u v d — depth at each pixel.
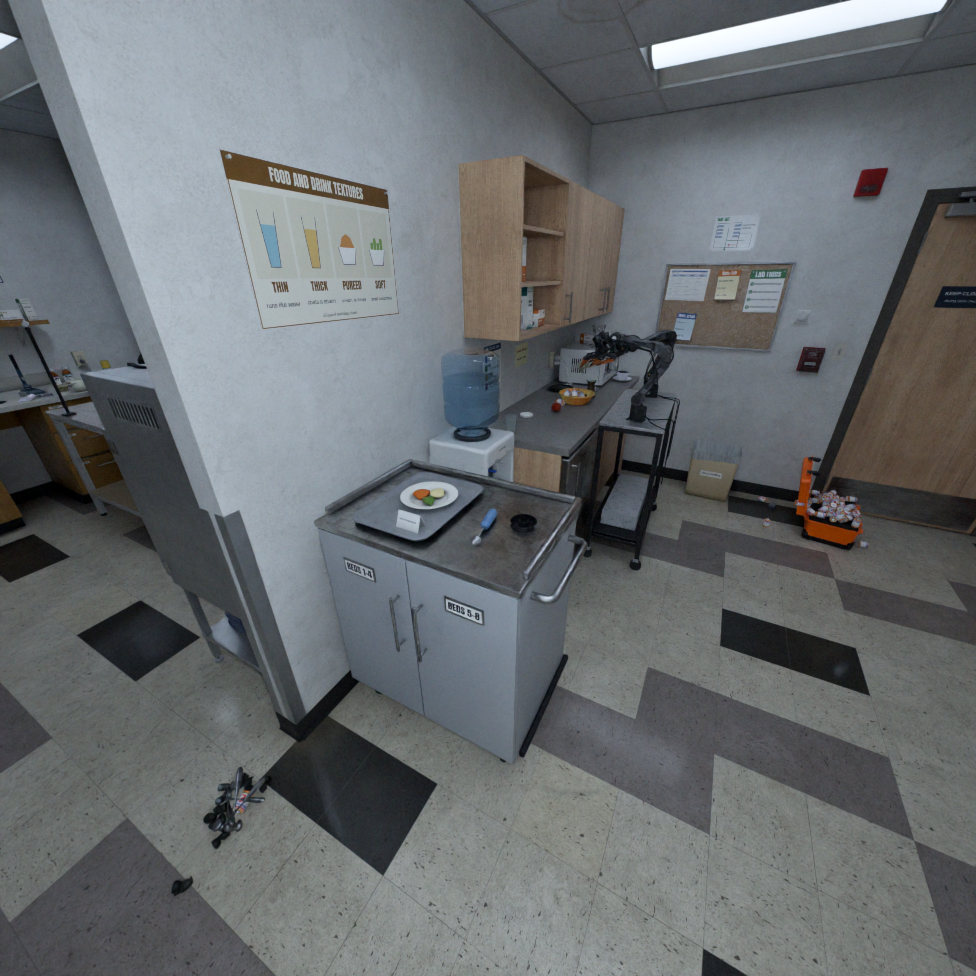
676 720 1.787
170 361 1.029
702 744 1.696
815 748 1.678
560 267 2.329
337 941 1.203
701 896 1.284
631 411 2.395
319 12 1.170
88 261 3.601
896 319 2.734
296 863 1.363
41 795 1.547
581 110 2.801
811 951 1.179
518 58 2.069
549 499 1.568
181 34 0.918
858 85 2.422
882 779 1.574
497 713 1.395
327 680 1.788
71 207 3.444
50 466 3.543
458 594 1.238
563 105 2.606
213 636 1.975
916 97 2.342
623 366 3.669
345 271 1.428
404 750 1.683
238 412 1.205
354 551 1.405
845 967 1.151
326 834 1.433
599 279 2.962
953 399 2.760
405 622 1.434
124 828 1.453
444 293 1.941
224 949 1.191
